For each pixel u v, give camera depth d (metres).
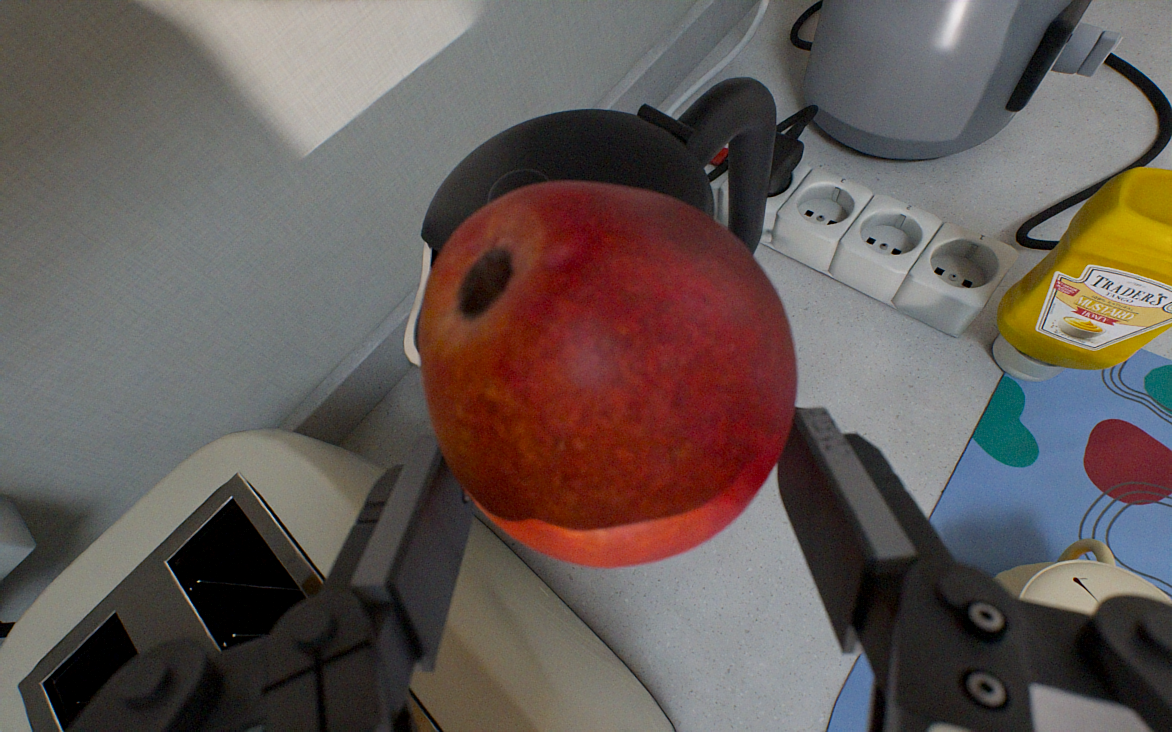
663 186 0.205
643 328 0.069
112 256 0.265
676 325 0.070
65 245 0.249
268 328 0.350
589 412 0.068
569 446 0.070
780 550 0.349
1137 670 0.056
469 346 0.073
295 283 0.348
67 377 0.277
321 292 0.366
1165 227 0.240
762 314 0.080
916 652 0.060
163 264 0.284
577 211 0.074
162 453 0.340
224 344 0.333
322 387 0.405
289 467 0.220
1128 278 0.266
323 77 0.295
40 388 0.271
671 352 0.070
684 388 0.070
